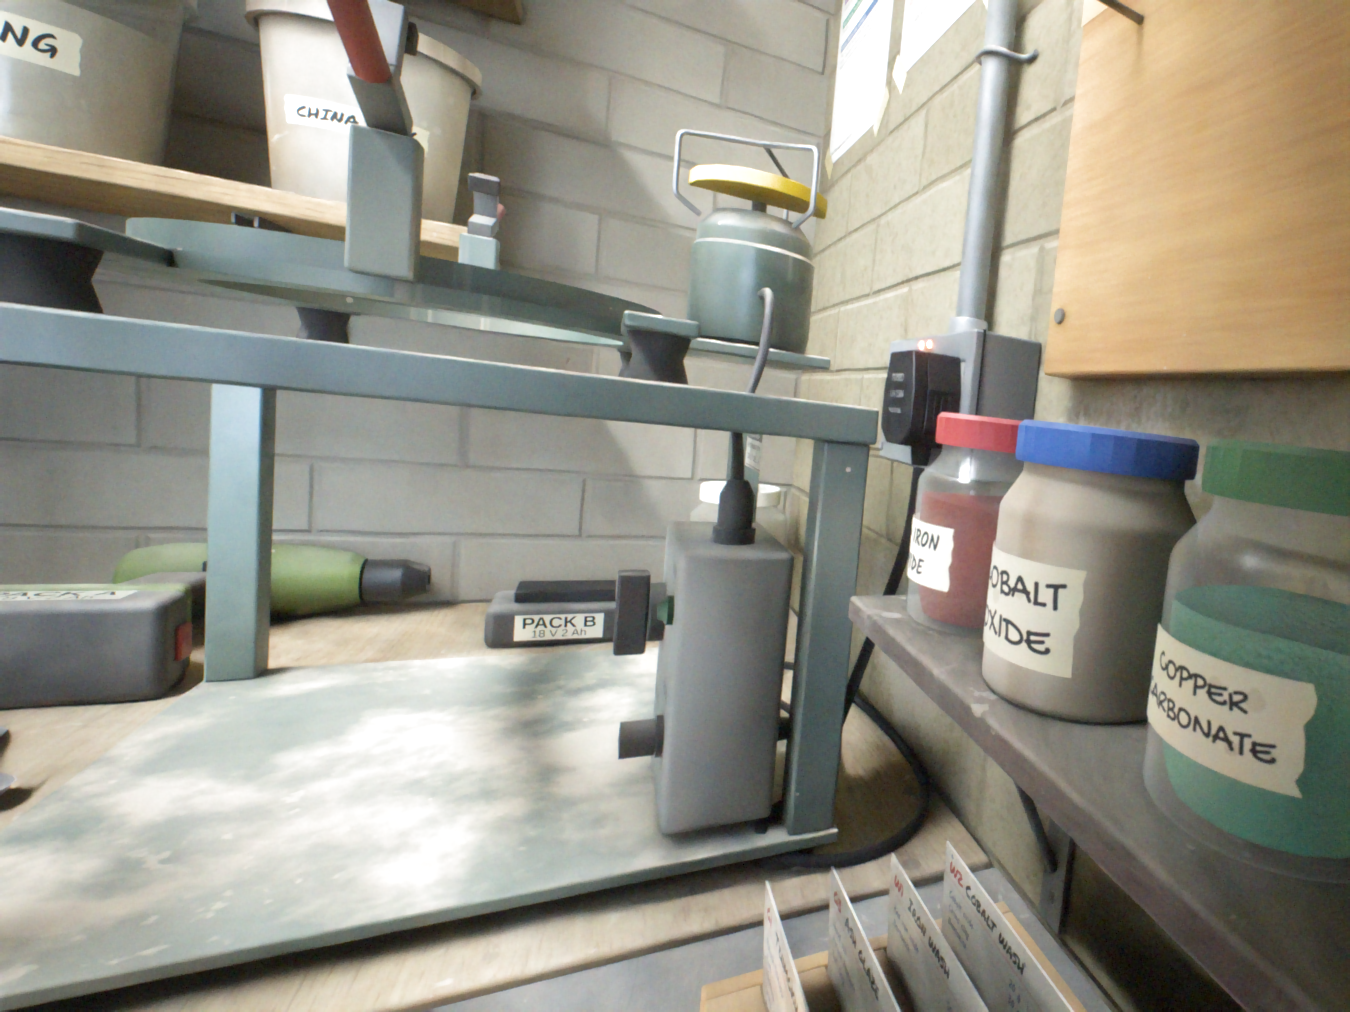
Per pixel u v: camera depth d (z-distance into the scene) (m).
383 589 0.709
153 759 0.400
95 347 0.245
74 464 0.635
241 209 0.525
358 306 0.459
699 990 0.316
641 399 0.331
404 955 0.316
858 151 0.781
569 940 0.335
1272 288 0.253
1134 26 0.331
